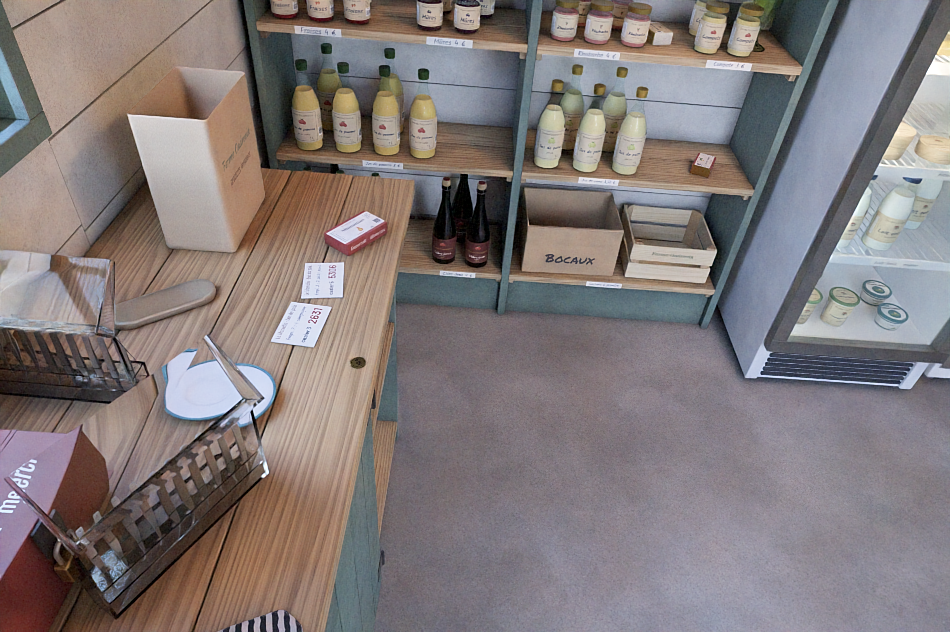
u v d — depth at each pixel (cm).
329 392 97.7
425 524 181.6
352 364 102.0
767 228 220.8
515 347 237.9
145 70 135.4
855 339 217.8
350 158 208.9
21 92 97.6
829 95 187.5
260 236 126.2
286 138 215.8
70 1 109.6
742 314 235.9
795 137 205.8
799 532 188.3
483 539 179.4
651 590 171.9
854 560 182.8
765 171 208.4
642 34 185.2
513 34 189.5
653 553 179.9
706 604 170.1
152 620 71.2
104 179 123.3
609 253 235.3
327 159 209.1
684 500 193.6
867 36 170.9
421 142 207.4
